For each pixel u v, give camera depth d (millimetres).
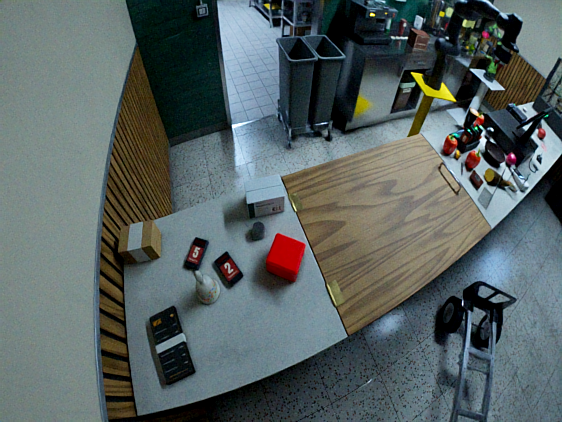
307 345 710
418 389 1328
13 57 334
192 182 2287
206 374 648
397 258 875
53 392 297
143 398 582
